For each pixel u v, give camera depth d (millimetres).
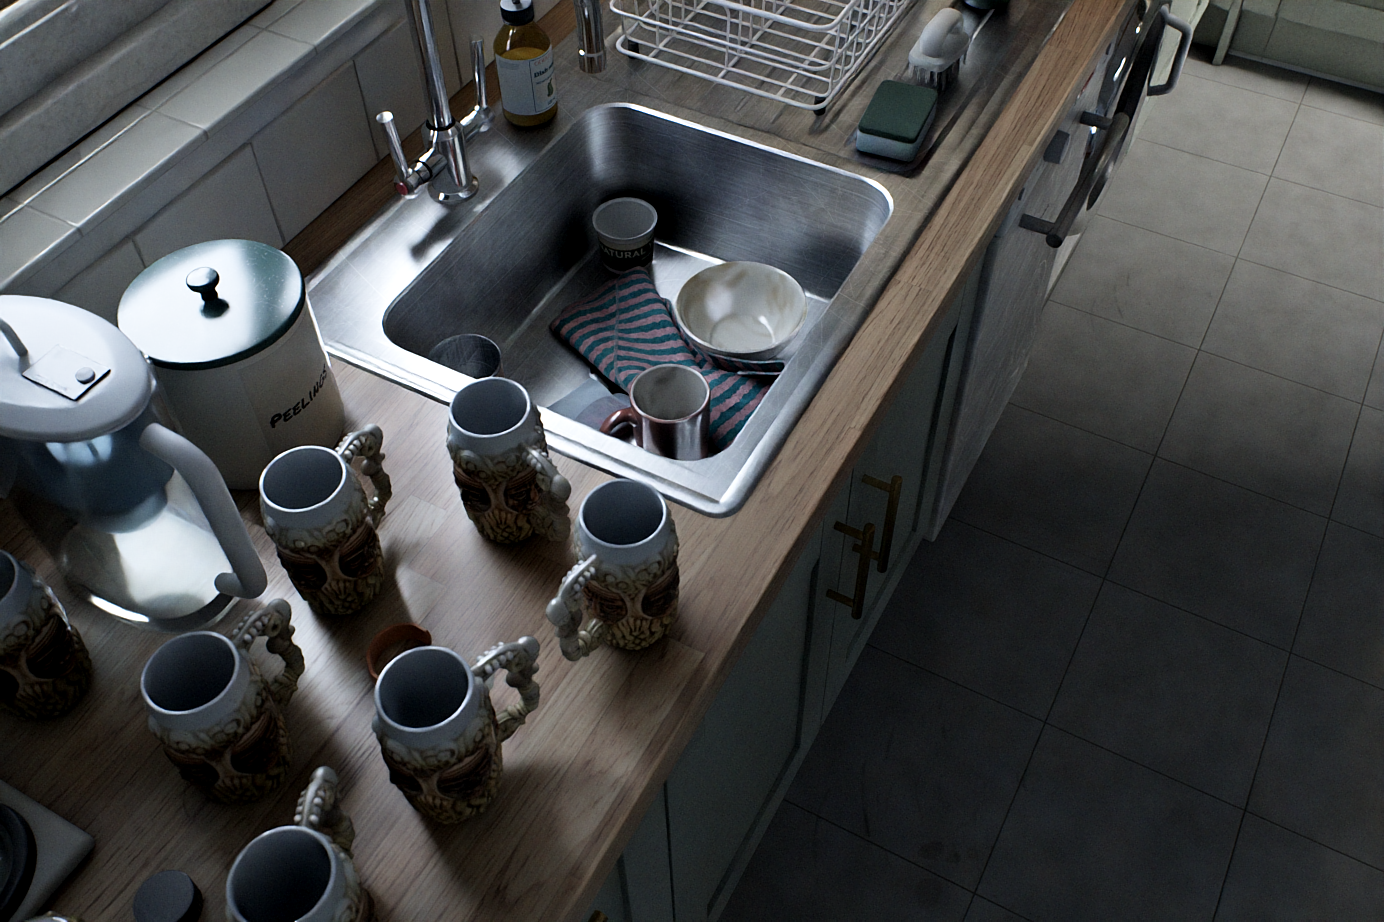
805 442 1118
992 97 1438
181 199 1145
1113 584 2111
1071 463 2277
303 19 1247
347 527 933
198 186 1157
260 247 1056
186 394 1000
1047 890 1785
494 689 965
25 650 889
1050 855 1817
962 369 1740
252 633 860
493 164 1372
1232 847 1821
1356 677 1994
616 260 1492
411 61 1363
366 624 1004
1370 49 2926
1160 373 2415
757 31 1541
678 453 1273
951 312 1515
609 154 1483
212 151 1167
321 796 785
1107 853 1818
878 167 1365
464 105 1445
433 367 1179
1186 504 2215
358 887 762
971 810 1862
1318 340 2466
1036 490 2239
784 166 1389
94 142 1124
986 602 2091
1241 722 1947
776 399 1148
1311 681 1990
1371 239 2651
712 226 1496
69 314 872
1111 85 1999
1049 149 1577
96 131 1135
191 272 1003
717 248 1515
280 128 1224
